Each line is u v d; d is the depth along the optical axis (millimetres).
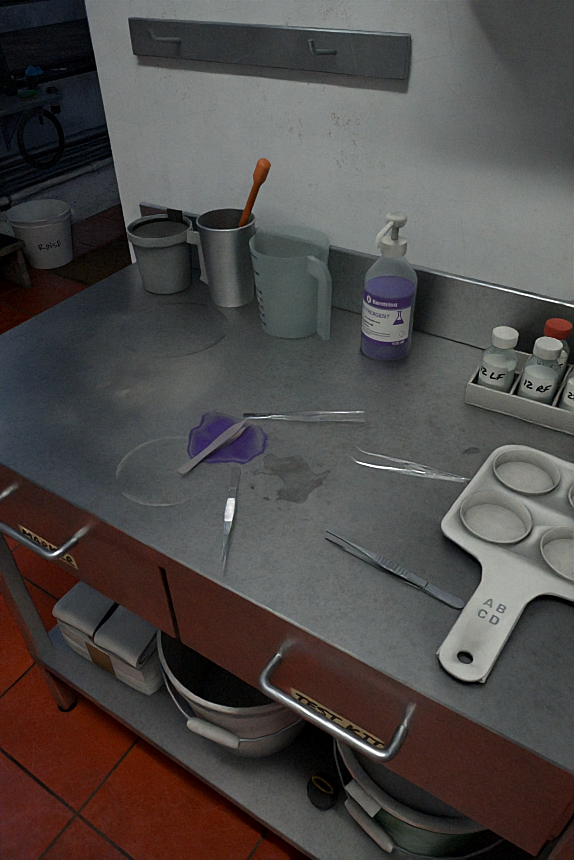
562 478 699
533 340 883
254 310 1041
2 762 1327
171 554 649
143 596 763
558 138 743
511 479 717
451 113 793
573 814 559
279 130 937
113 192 3839
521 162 779
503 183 805
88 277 3115
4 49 3891
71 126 3441
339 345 951
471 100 772
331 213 965
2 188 3178
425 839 884
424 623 579
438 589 601
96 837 1214
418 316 963
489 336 916
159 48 956
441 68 771
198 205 1100
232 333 986
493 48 729
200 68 952
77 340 981
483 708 516
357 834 1014
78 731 1376
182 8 914
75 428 812
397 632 573
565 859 591
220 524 679
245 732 1009
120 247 3388
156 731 1151
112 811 1249
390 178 883
